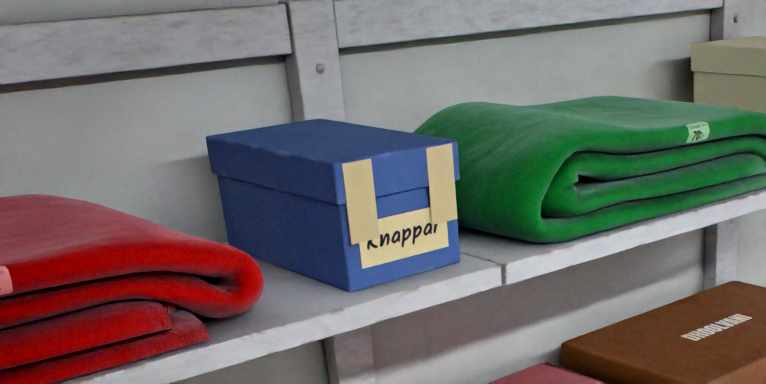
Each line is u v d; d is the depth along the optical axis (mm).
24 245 648
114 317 639
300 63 920
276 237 826
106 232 655
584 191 889
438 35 1009
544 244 872
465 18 1023
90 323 631
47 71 791
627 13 1162
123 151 863
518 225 849
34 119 812
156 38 836
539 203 840
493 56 1082
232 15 871
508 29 1062
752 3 1323
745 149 1001
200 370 679
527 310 1219
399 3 971
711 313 1279
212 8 871
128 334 640
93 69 812
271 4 896
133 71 850
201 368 679
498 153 882
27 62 780
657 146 917
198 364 676
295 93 936
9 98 796
